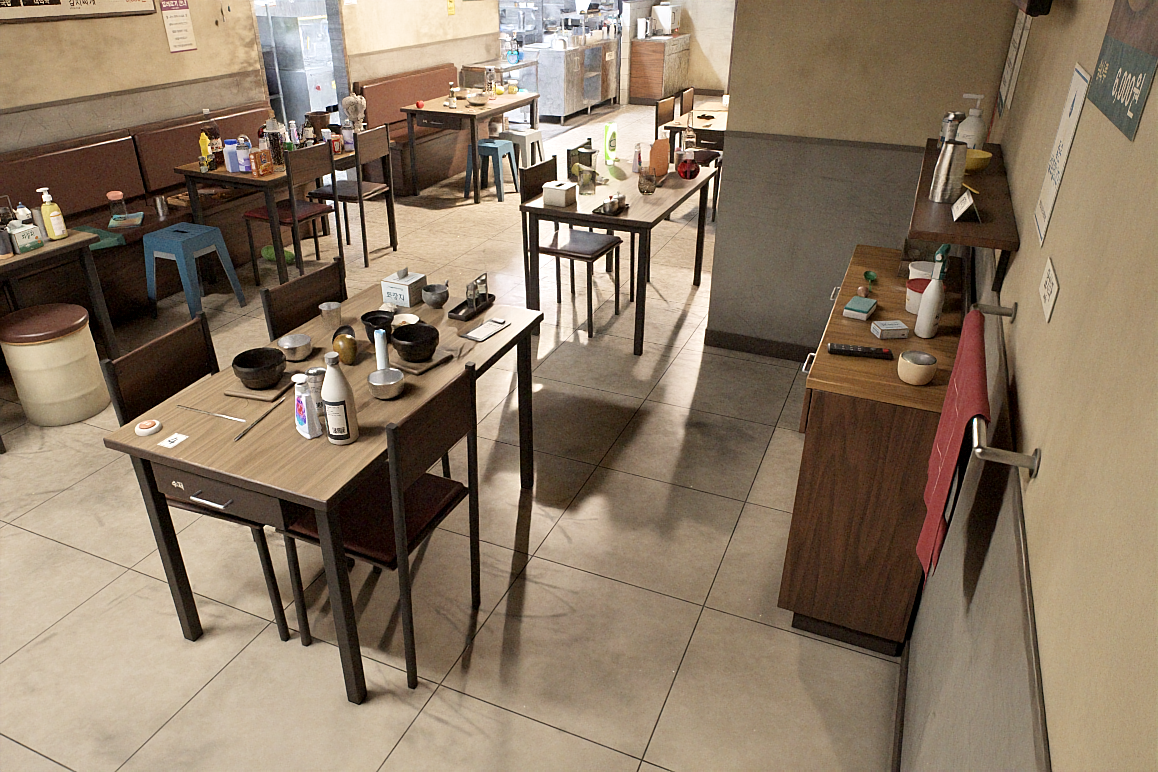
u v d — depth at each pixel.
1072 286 1.157
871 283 2.678
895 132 3.470
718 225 3.956
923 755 1.619
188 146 5.089
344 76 6.469
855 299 2.466
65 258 3.459
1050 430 1.109
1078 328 1.069
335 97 8.120
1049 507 1.026
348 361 2.406
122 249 4.452
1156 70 0.947
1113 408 0.843
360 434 2.077
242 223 5.219
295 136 5.099
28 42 4.172
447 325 2.692
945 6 3.205
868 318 2.417
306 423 2.035
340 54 6.398
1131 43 1.089
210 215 4.937
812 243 3.811
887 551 2.197
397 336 2.444
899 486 2.100
